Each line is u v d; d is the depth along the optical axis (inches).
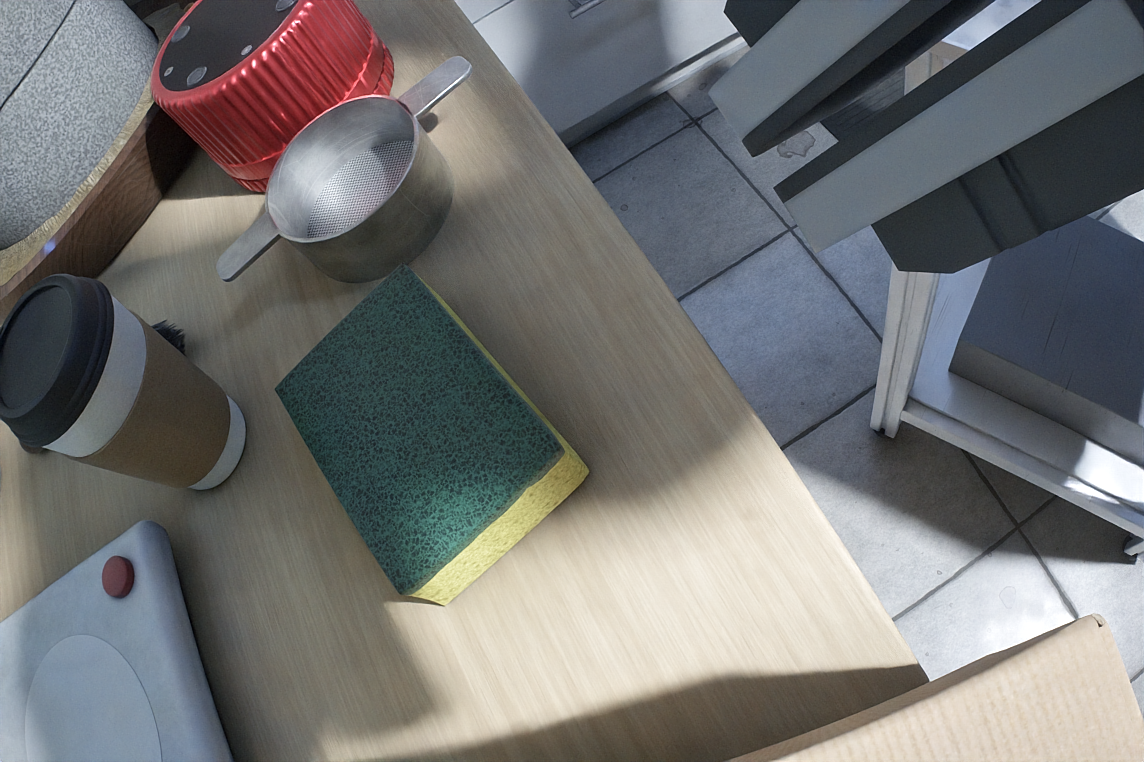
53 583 11.25
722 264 49.12
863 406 42.49
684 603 9.10
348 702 9.73
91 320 8.78
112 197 14.41
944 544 37.74
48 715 9.97
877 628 8.24
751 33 2.36
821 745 4.60
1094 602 33.34
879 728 4.50
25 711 10.16
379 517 9.42
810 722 8.00
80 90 14.84
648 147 54.92
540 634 9.44
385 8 16.29
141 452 9.87
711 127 54.06
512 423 9.35
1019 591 35.20
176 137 15.45
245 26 12.49
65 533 12.74
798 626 8.55
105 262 15.40
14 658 10.72
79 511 12.84
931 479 39.47
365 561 10.60
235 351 13.12
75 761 9.44
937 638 35.72
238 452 11.87
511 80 13.87
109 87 15.61
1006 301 32.32
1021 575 35.52
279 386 10.90
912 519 38.91
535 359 11.18
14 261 16.09
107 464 9.68
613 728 8.65
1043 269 32.30
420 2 15.95
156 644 9.95
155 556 10.80
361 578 10.51
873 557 38.75
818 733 6.62
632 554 9.56
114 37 15.64
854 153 2.11
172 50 13.18
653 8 46.77
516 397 9.50
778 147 51.65
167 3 19.45
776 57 2.14
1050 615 34.01
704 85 55.96
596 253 11.64
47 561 12.61
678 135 54.60
